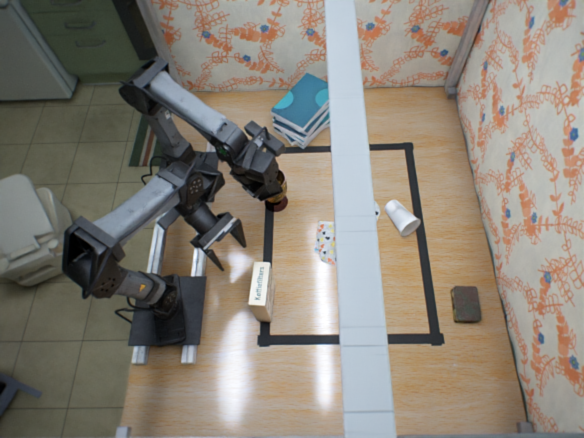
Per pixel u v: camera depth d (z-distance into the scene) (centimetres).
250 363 110.4
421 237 125.5
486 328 112.9
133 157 252.6
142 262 222.0
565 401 87.5
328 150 140.8
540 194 96.1
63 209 224.9
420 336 112.4
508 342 111.1
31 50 236.8
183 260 124.1
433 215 128.8
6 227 193.2
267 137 104.3
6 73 251.2
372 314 33.5
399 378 107.7
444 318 114.4
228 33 132.5
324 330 113.8
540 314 96.3
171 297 103.4
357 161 40.2
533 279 99.5
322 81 140.7
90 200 240.2
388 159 138.6
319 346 111.9
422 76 149.1
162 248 124.7
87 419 188.1
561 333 88.8
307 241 125.9
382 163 137.9
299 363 110.0
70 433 185.7
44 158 254.6
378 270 35.2
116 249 73.9
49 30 236.6
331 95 44.1
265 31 132.0
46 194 211.6
